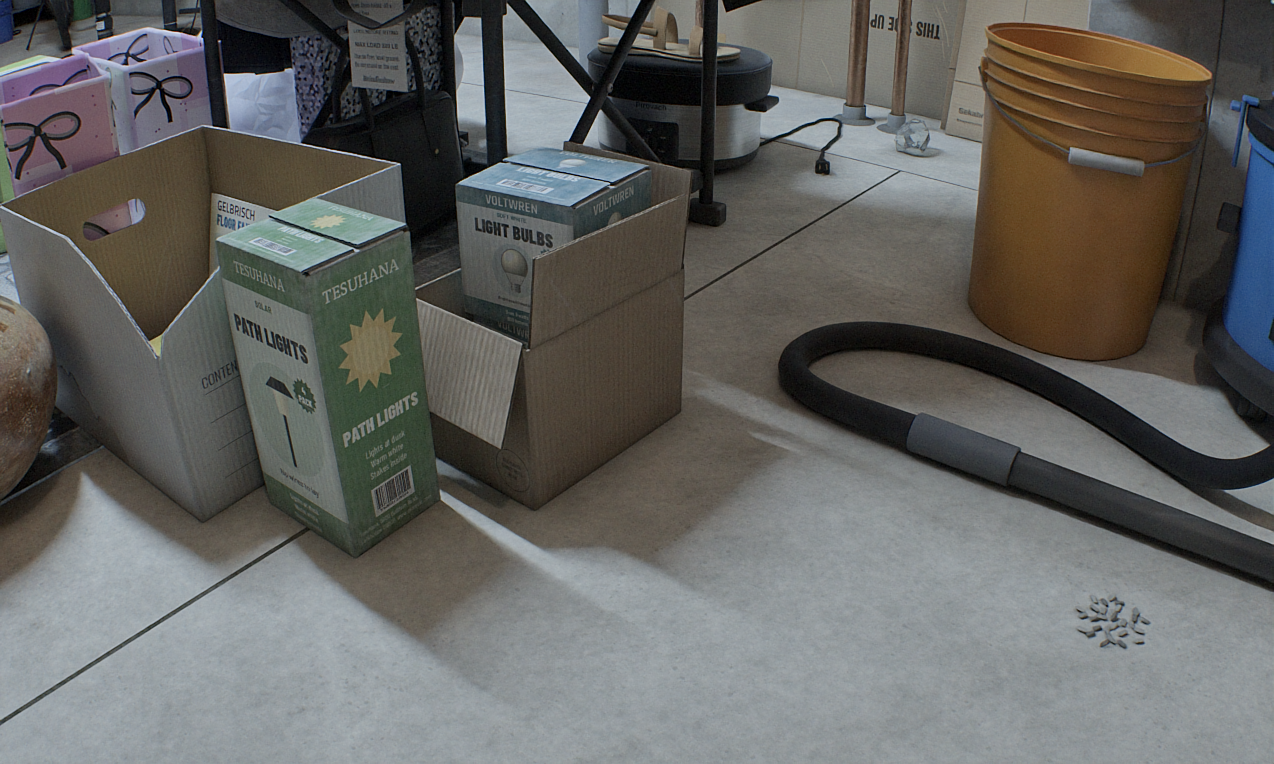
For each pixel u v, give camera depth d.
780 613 0.766
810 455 0.960
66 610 0.728
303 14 1.240
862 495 0.902
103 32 3.466
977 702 0.672
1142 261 1.059
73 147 0.992
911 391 1.066
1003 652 0.716
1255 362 0.947
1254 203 0.930
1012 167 1.082
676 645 0.735
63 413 1.009
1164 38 1.144
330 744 0.635
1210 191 1.188
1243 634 0.705
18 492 0.867
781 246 1.423
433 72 1.612
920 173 1.750
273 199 1.095
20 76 1.111
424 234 1.434
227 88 1.609
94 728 0.619
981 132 1.949
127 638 0.708
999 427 1.001
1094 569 0.796
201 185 1.156
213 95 1.199
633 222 0.847
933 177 1.732
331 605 0.763
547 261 0.776
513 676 0.704
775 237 1.453
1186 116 0.971
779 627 0.752
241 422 0.861
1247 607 0.734
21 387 0.778
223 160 1.130
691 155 1.665
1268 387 0.918
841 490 0.909
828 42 2.205
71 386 0.947
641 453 0.963
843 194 1.631
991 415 1.022
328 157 1.002
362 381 0.766
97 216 1.048
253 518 0.859
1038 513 0.870
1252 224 0.938
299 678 0.689
